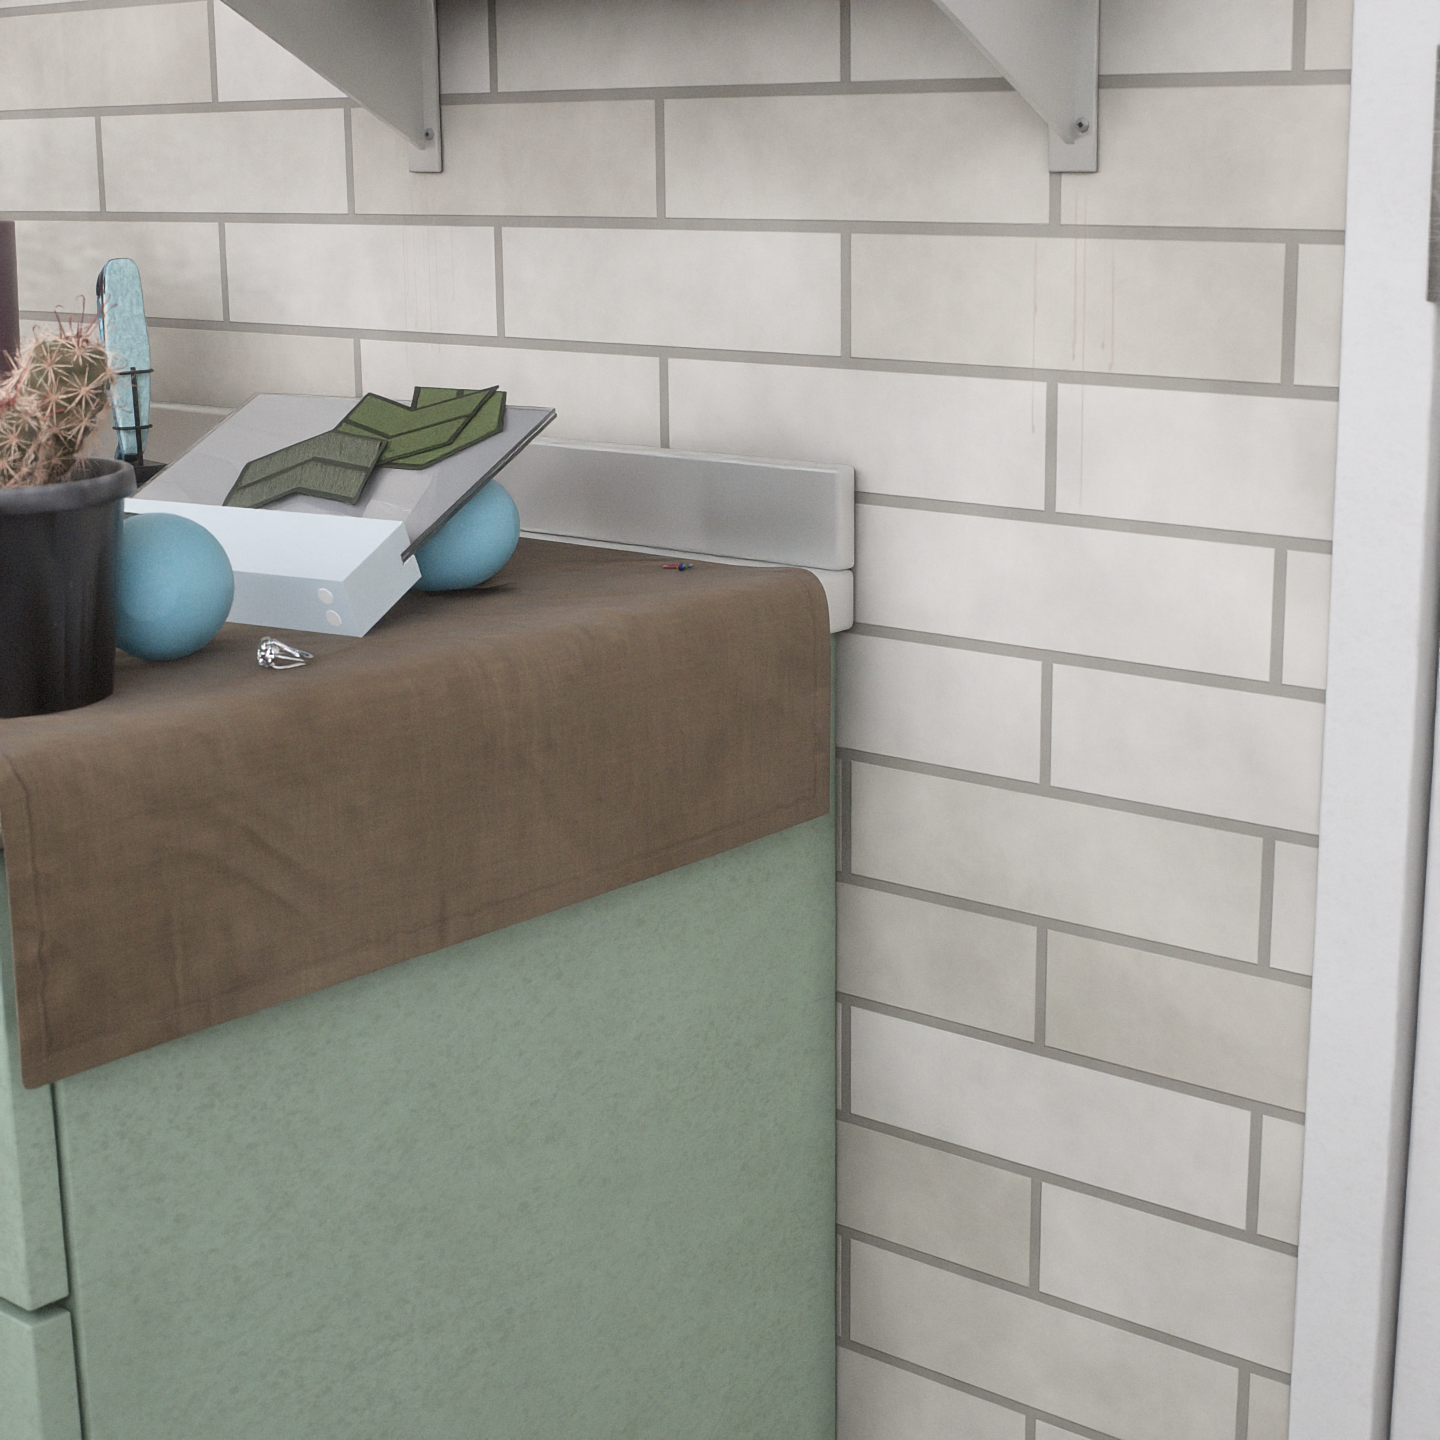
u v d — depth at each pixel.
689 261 1.224
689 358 1.235
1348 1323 1.085
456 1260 1.058
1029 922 1.163
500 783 1.006
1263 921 1.081
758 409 1.212
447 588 1.128
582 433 1.292
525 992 1.068
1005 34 1.015
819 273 1.173
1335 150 0.992
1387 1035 1.047
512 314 1.309
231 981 0.912
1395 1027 1.044
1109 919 1.133
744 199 1.194
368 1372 1.026
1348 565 1.018
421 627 1.053
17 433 0.864
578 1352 1.130
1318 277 1.007
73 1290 0.905
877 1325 1.274
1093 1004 1.148
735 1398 1.229
